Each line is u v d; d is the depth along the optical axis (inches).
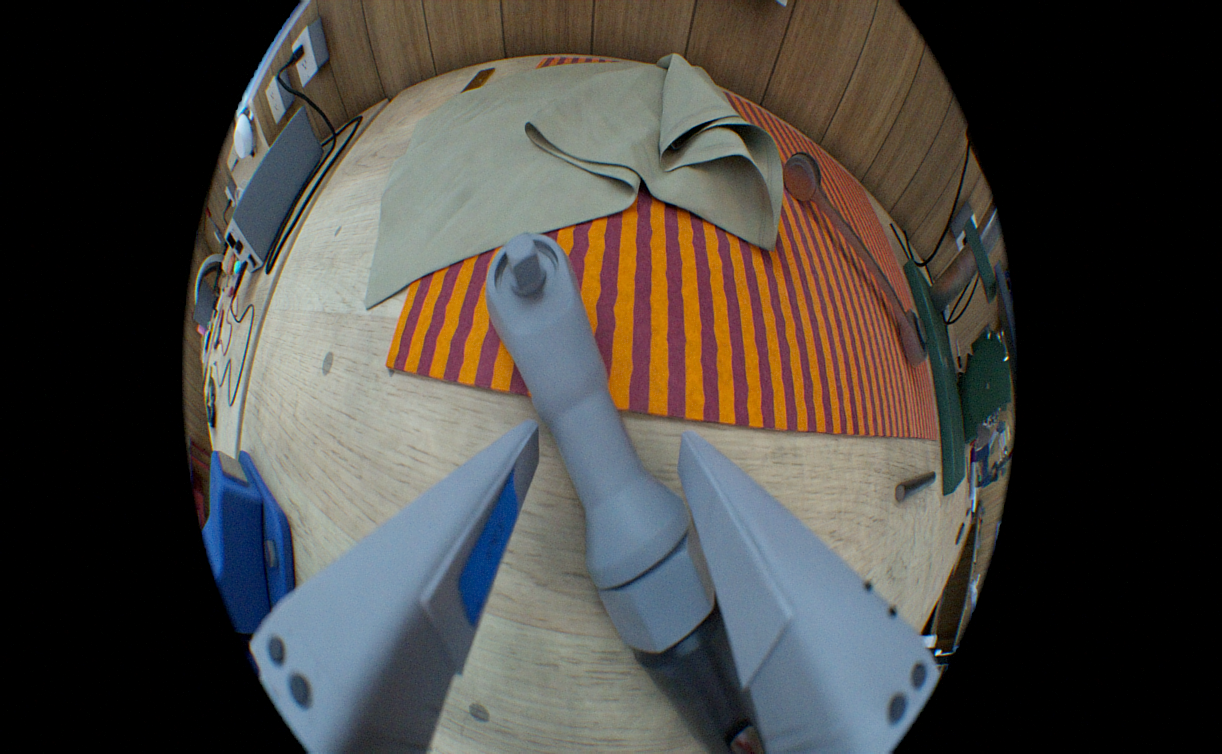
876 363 5.58
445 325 4.92
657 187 6.13
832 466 4.62
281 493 3.16
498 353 4.81
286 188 5.88
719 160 5.69
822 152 10.32
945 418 4.82
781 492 4.43
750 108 10.02
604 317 5.12
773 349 5.26
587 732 2.88
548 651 3.42
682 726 2.92
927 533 3.66
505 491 2.40
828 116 8.98
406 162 6.30
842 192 8.80
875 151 8.32
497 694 3.01
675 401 4.75
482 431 4.48
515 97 7.99
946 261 8.33
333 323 4.87
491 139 6.62
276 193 5.03
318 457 3.80
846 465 4.63
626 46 10.12
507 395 4.71
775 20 5.97
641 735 2.87
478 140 6.61
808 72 7.49
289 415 3.90
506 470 2.53
